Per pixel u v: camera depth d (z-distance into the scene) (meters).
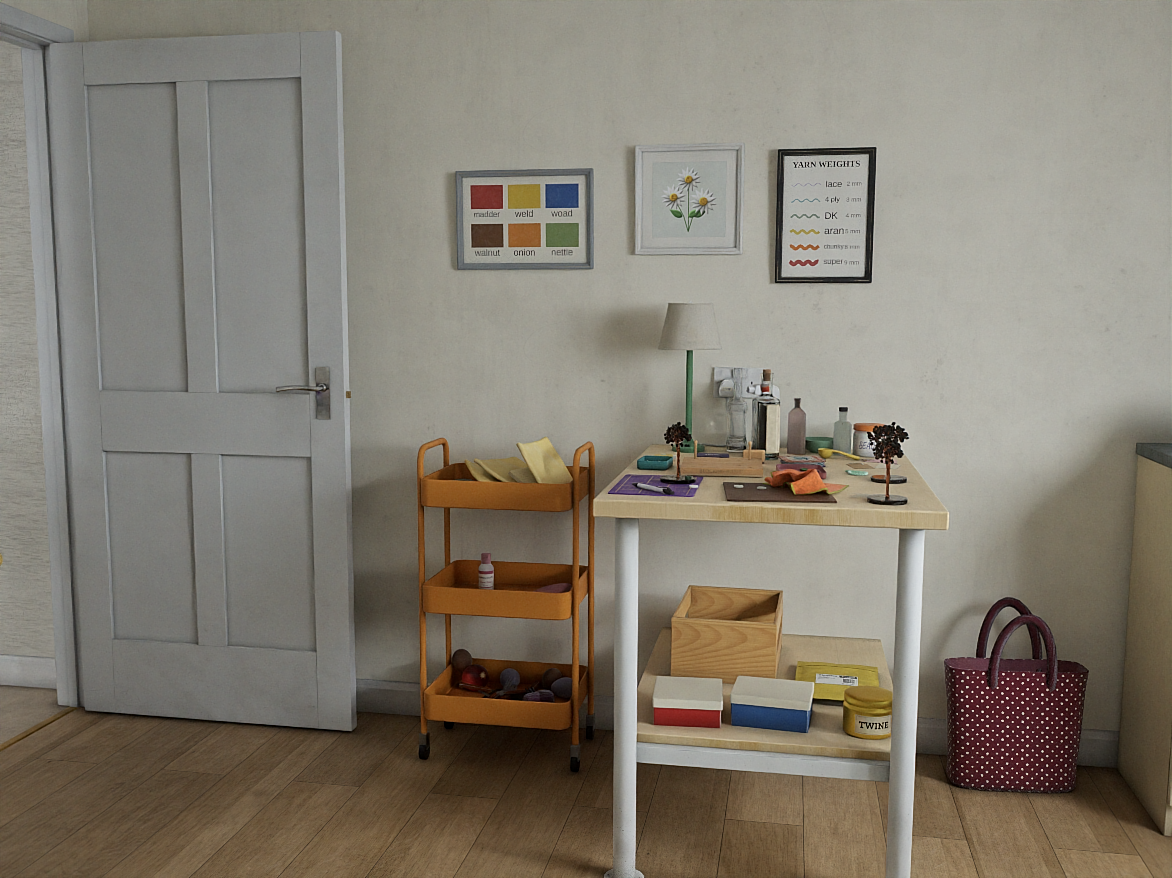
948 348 3.018
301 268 3.147
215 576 3.299
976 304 2.991
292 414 3.191
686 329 2.937
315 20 3.239
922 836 2.652
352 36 3.224
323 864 2.510
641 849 2.584
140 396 3.274
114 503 3.348
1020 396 2.998
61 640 3.475
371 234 3.285
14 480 3.610
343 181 3.110
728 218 3.076
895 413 3.064
